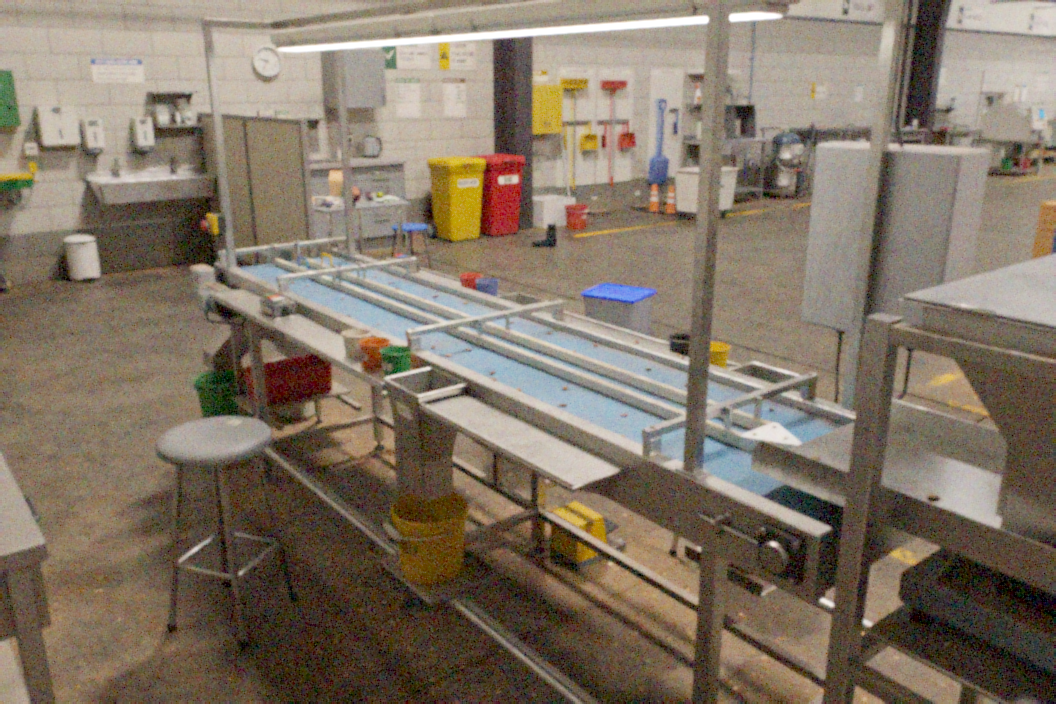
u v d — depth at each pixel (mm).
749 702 2414
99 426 4361
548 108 10351
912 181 1851
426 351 2515
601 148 11271
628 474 1852
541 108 10296
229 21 3395
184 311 6568
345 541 3264
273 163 6922
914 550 3200
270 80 8436
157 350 5606
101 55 7488
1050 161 19151
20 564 1545
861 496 1394
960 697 1956
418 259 8515
